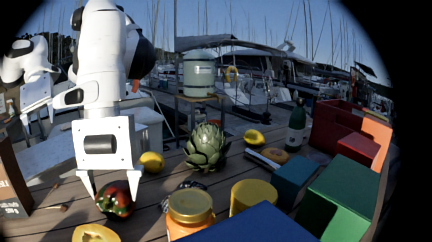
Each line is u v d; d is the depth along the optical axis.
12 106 1.354
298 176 0.349
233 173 0.499
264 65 8.590
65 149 0.728
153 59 0.373
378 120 0.223
